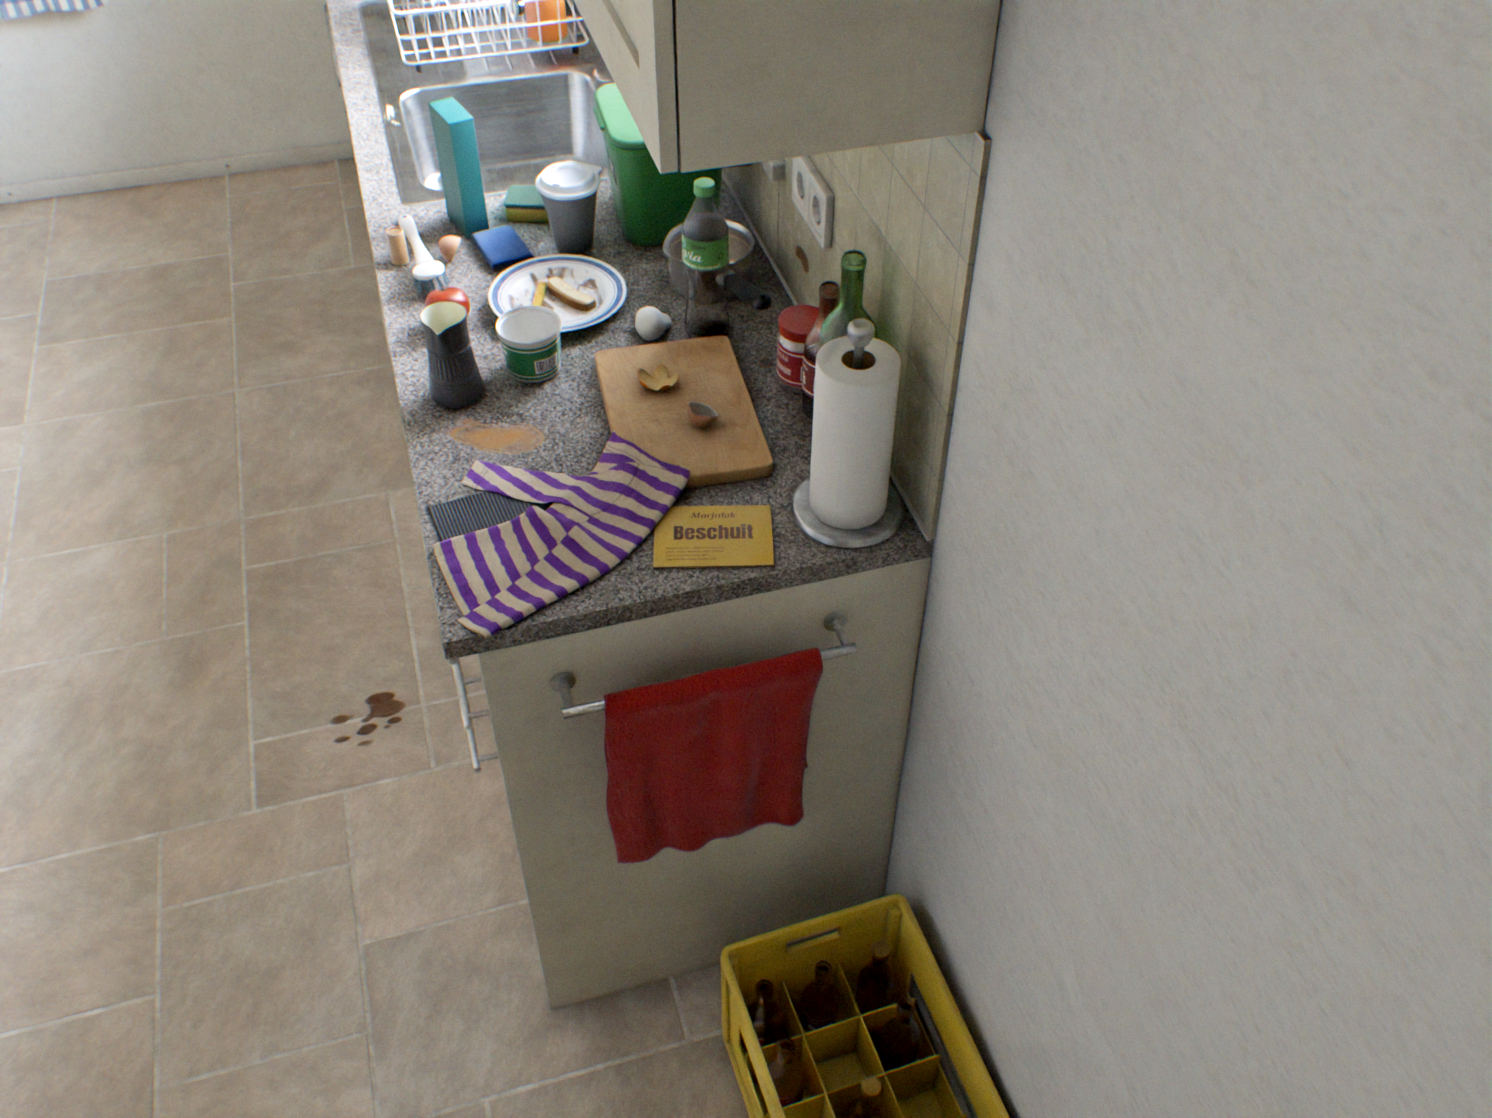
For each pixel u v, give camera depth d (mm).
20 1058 2140
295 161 4165
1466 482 795
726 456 1771
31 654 2741
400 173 2323
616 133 2044
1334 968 1028
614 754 1687
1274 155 906
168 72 3889
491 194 2281
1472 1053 892
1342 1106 1055
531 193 2226
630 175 2076
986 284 1395
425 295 2067
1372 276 837
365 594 2873
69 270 3743
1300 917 1060
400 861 2406
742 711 1698
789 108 1247
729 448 1782
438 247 2164
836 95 1252
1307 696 992
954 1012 1927
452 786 2523
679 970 2247
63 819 2460
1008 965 1747
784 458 1803
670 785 1771
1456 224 763
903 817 2082
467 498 1734
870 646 1804
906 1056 2041
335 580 2902
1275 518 987
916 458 1681
